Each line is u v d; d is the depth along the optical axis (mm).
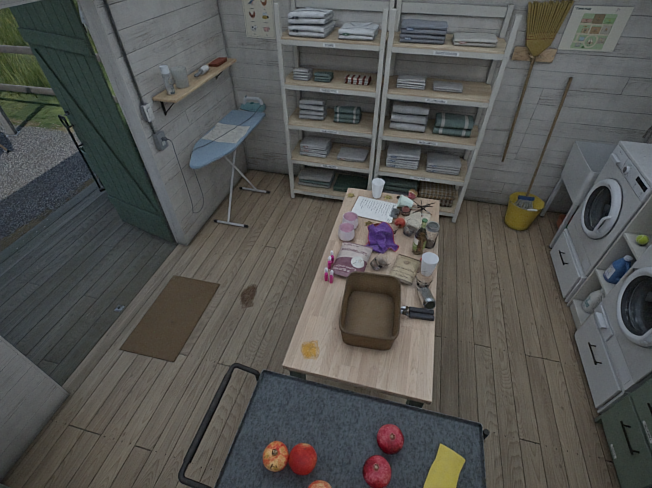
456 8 2808
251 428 1346
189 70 3011
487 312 2858
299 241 3470
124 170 2968
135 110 2505
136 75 2465
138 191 3078
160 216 3204
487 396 2359
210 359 2554
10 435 2013
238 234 3545
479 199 3932
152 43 2557
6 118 4994
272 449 1202
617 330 2192
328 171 3953
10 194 4050
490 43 2628
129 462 2075
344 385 1905
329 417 1376
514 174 3638
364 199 2460
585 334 2519
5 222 3684
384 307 1787
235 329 2740
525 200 3521
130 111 2520
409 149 3494
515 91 3124
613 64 2822
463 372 2482
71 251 3367
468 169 3245
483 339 2674
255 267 3216
